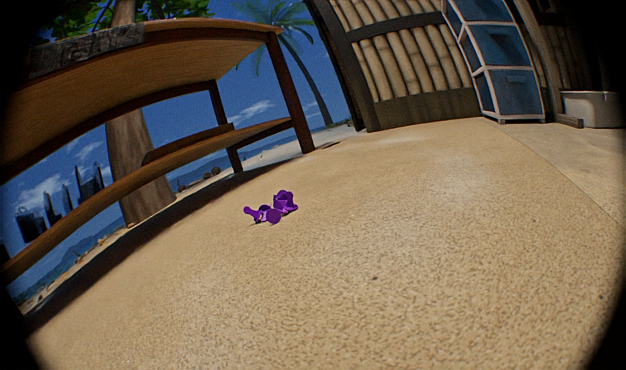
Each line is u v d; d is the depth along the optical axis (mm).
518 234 112
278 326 136
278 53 970
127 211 1272
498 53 368
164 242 441
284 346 116
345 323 124
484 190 204
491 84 464
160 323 149
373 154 603
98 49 200
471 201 197
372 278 158
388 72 1014
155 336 128
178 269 272
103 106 594
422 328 95
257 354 111
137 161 1294
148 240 526
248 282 203
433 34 734
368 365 86
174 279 243
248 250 274
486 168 255
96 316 144
